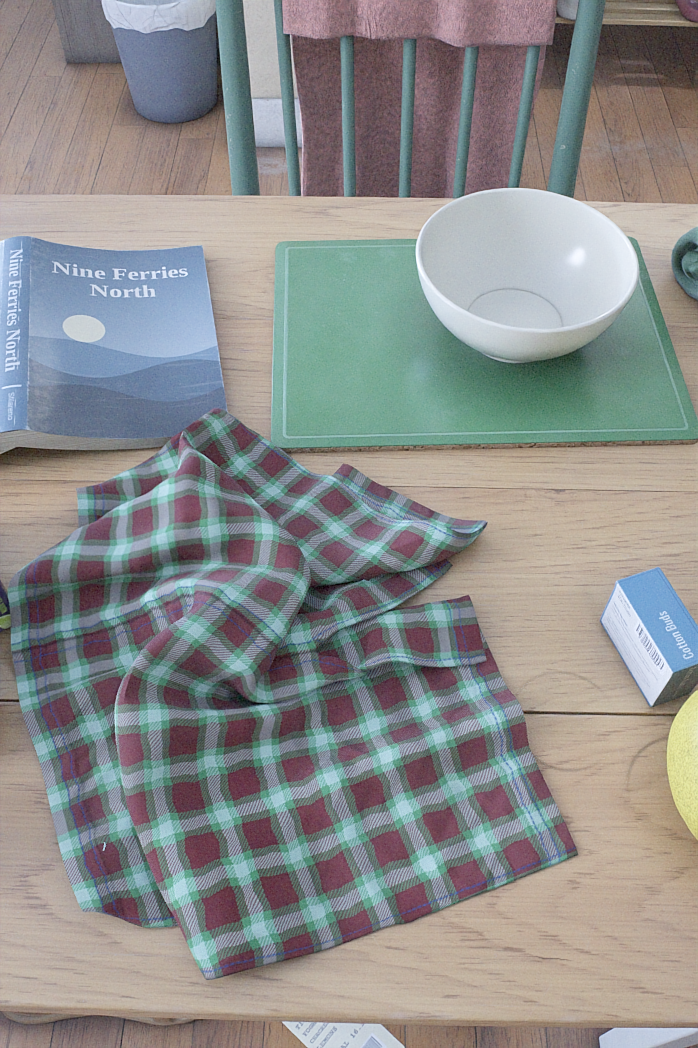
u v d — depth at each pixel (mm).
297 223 754
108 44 2273
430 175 1138
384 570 543
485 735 485
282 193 1992
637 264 611
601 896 451
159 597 511
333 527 562
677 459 611
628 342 666
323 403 631
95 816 467
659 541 573
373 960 435
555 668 523
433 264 652
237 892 437
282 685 499
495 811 474
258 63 1949
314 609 541
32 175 2035
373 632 518
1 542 573
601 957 435
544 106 2193
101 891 438
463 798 478
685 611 492
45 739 493
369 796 474
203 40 2018
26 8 2486
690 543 572
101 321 661
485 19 934
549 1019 421
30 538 575
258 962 422
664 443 616
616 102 2206
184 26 1954
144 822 452
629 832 469
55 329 642
